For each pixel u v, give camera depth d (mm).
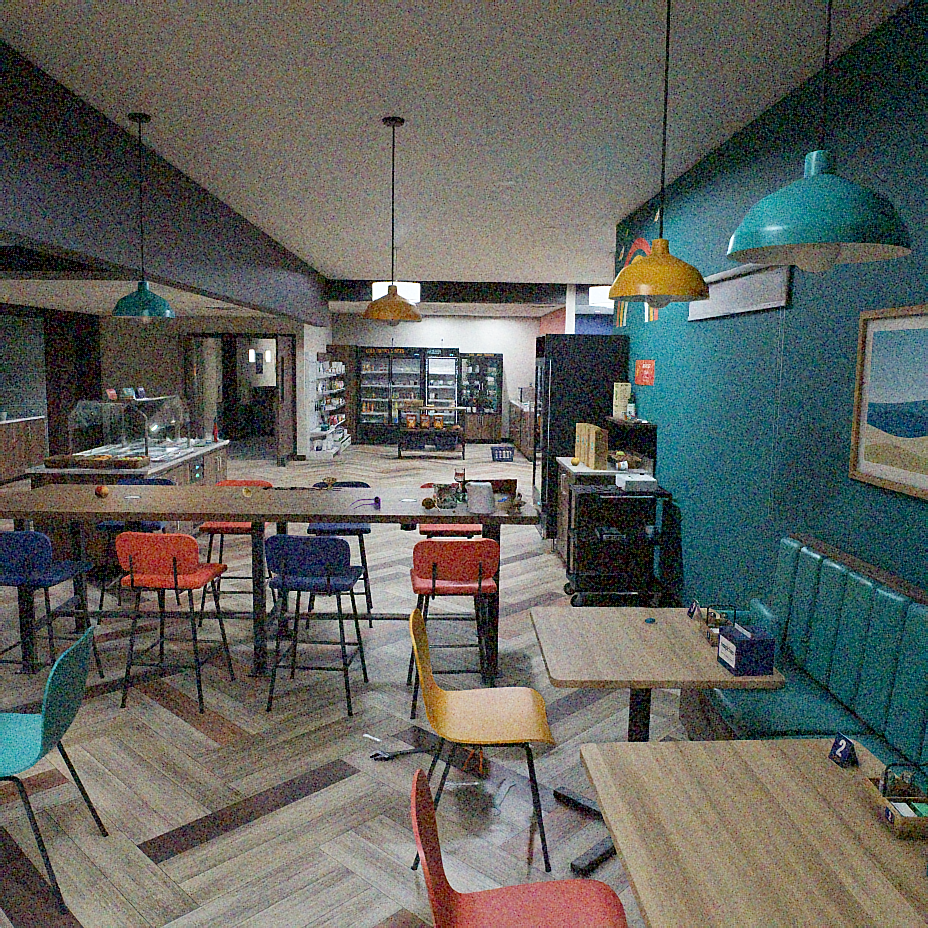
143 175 4917
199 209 6089
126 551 3813
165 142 4875
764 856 1582
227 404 18670
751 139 4286
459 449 14248
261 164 5423
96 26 3139
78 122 4006
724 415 4677
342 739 3639
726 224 4664
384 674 4408
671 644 2799
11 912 2433
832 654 3046
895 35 2898
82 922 2401
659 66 3510
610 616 3103
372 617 4696
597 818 3029
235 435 16670
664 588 5611
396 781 3281
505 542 7686
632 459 6607
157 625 5140
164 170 5293
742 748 2038
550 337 6969
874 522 3039
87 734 3627
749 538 4277
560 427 7068
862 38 3132
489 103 4072
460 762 3447
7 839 2809
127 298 4338
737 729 2857
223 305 10464
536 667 4543
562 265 10885
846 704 2898
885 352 2954
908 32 2815
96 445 13195
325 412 15633
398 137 4726
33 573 3924
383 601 5747
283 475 11857
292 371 13459
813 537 3506
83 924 2393
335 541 3771
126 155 4640
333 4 2940
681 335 5528
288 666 3911
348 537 7797
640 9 2940
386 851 2804
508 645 4892
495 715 2886
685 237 5451
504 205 6757
